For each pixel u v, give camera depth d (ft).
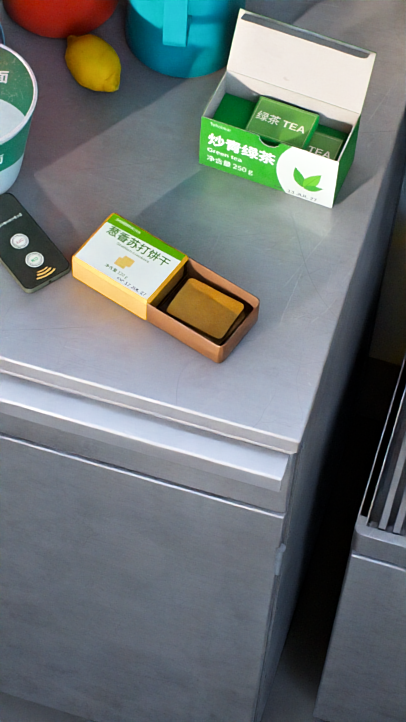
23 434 6.262
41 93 6.477
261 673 7.341
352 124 6.228
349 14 6.721
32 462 6.396
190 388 5.874
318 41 6.068
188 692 7.531
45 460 6.358
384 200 6.778
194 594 6.823
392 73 6.581
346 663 7.598
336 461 8.421
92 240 6.027
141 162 6.333
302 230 6.208
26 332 5.961
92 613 7.205
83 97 6.473
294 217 6.235
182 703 7.636
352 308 6.627
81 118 6.424
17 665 7.826
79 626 7.334
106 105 6.458
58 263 6.071
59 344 5.942
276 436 5.800
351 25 6.693
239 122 6.278
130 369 5.902
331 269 6.130
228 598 6.770
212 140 6.219
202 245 6.162
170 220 6.210
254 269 6.119
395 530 6.760
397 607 7.096
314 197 6.248
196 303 5.972
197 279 6.071
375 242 6.915
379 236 7.060
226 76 6.279
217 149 6.246
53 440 6.234
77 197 6.247
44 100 6.461
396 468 6.895
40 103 6.453
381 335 8.582
